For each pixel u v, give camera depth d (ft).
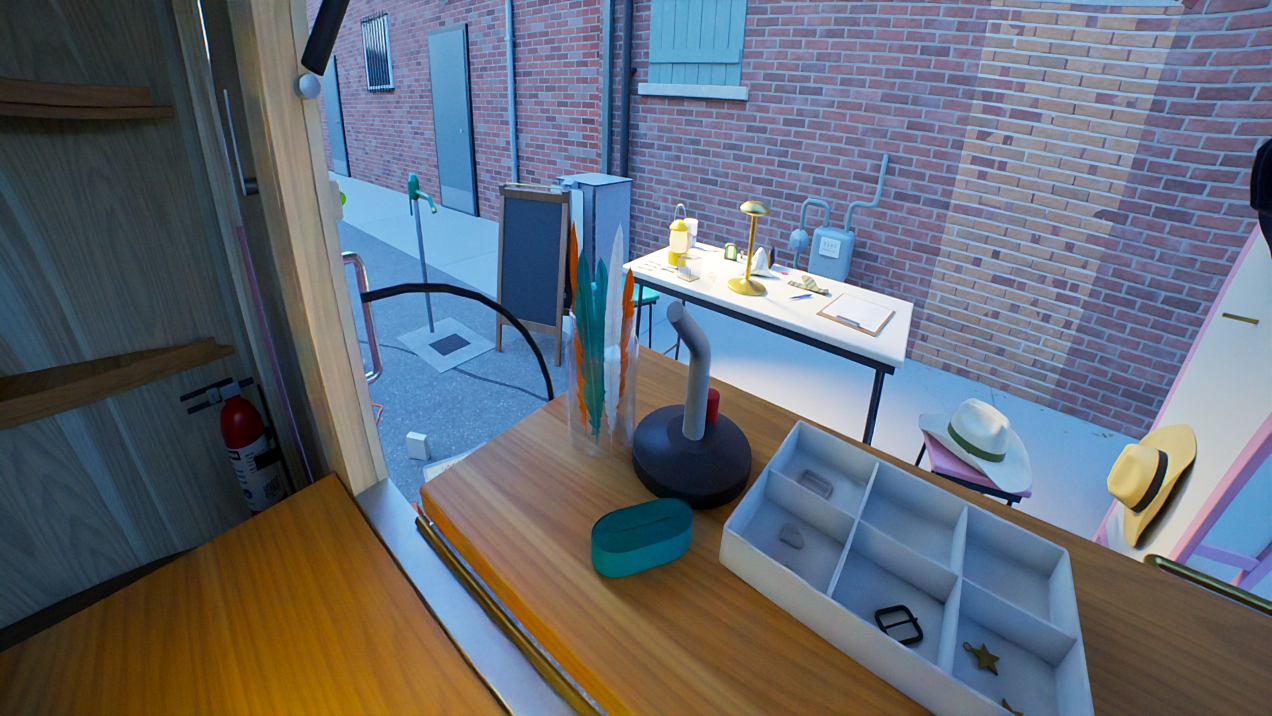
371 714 0.859
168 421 2.851
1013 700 0.800
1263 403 2.828
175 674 0.834
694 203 12.578
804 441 1.516
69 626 0.879
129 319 2.545
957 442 4.496
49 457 2.432
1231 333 3.392
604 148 13.782
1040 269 7.859
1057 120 7.091
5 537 2.375
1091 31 6.420
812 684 0.873
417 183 8.480
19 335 2.219
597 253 10.111
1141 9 5.926
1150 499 3.721
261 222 2.013
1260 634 0.905
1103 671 0.840
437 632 1.045
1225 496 2.919
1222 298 3.664
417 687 0.925
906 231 9.341
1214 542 4.396
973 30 7.584
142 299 2.552
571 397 1.768
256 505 2.796
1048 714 0.767
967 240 8.613
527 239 8.543
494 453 1.451
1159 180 6.308
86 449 2.553
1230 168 5.720
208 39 2.065
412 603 1.102
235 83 1.767
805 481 1.402
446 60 18.086
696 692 0.858
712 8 10.695
